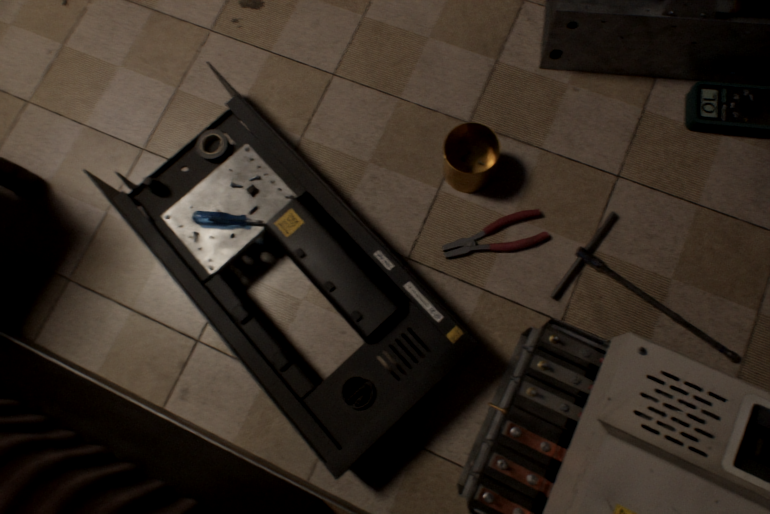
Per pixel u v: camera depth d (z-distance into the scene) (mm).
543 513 697
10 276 1144
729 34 963
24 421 579
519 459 756
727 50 1003
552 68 1140
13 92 1250
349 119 1159
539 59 1152
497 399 998
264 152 1066
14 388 787
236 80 1205
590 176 1083
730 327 993
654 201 1060
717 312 1001
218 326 975
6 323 1120
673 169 1071
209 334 1077
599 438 608
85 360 1087
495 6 1191
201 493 711
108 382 1054
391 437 1001
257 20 1237
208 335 1076
